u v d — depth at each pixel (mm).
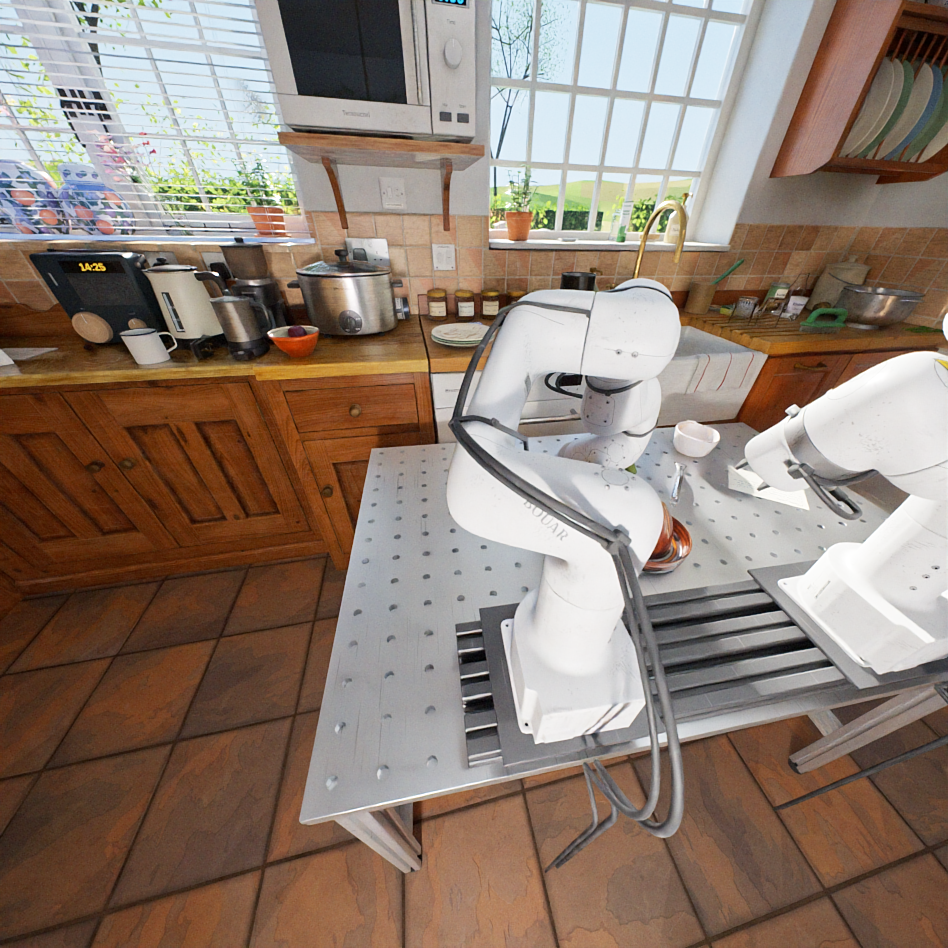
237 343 1032
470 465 266
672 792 193
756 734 1010
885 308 1301
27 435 1022
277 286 1197
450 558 608
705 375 1211
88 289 1038
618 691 329
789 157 1338
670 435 978
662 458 882
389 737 397
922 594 399
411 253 1313
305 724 1006
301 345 941
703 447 849
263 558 1460
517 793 896
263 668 1127
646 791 903
